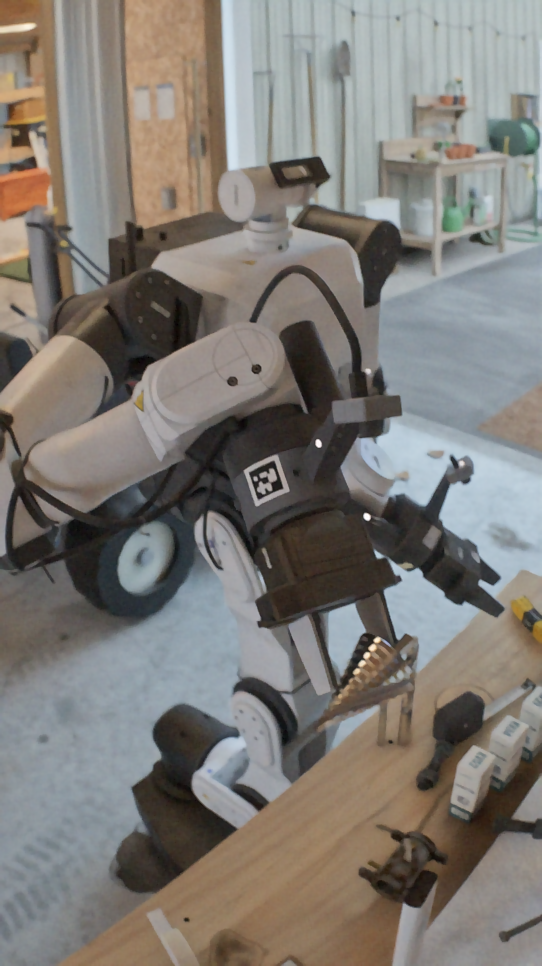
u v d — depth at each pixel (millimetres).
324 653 585
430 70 5899
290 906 737
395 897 699
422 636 2413
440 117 6116
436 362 4344
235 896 749
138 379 897
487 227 6357
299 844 811
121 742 2055
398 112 5779
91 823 1803
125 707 2174
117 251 1020
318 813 849
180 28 3468
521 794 852
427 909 587
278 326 913
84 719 2128
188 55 3516
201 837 1593
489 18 6296
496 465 3325
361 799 865
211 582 2687
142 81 3798
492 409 3806
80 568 2304
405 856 705
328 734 1421
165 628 2481
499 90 6801
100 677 2282
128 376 880
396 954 610
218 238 1012
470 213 6819
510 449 3446
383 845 804
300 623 598
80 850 1725
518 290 5592
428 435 3579
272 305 899
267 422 619
